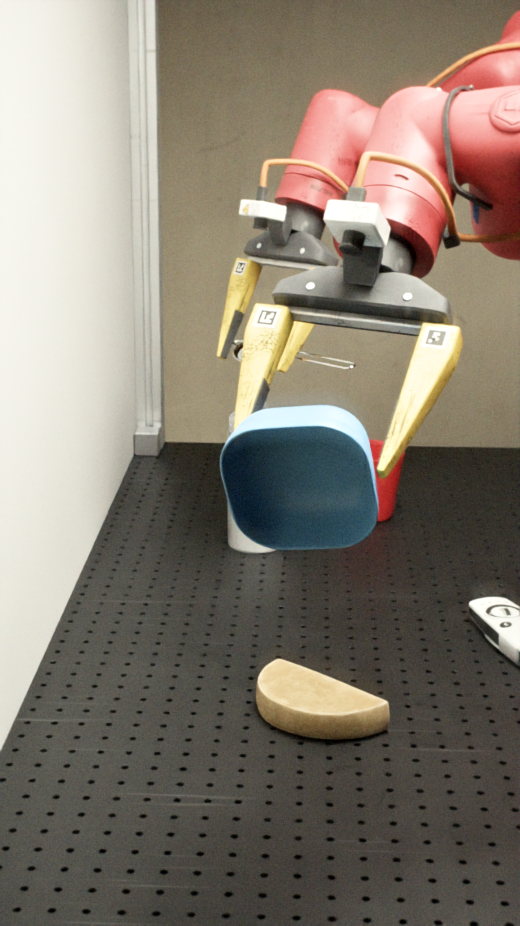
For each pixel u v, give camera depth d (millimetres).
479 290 3095
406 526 1760
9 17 1183
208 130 2998
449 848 1056
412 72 2958
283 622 1465
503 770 1169
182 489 1901
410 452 2080
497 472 1984
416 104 992
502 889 1005
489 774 1163
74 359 1531
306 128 1486
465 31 2932
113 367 1833
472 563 1635
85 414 1612
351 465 914
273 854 1047
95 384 1683
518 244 1021
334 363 3149
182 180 3030
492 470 1994
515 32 1546
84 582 1572
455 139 965
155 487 1909
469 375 3154
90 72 1608
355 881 1014
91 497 1668
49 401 1390
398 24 2929
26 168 1261
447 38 2936
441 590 1554
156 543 1695
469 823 1090
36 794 1128
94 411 1679
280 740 1217
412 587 1562
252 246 1523
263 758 1186
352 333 3127
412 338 3129
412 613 1490
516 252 1029
